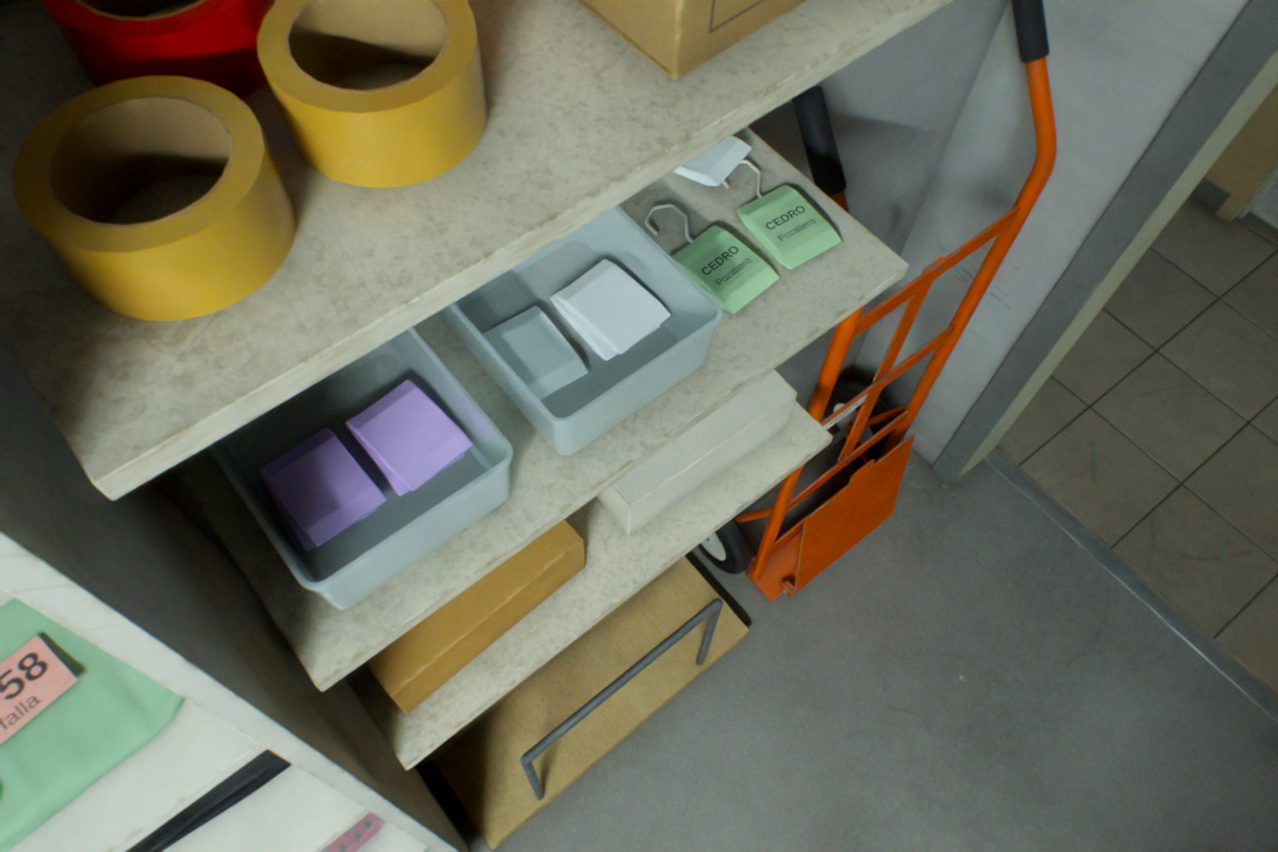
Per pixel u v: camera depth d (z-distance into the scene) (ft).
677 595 6.372
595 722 5.962
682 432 2.685
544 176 1.596
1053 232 4.958
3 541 1.203
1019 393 5.849
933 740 6.092
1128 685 6.295
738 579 6.576
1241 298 7.847
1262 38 3.658
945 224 5.543
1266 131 7.580
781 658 6.318
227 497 2.512
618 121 1.661
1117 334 7.650
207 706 1.877
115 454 1.327
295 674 3.082
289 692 2.672
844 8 1.814
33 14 1.747
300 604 2.376
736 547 6.097
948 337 5.258
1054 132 4.068
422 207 1.556
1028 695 6.246
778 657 6.321
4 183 1.556
